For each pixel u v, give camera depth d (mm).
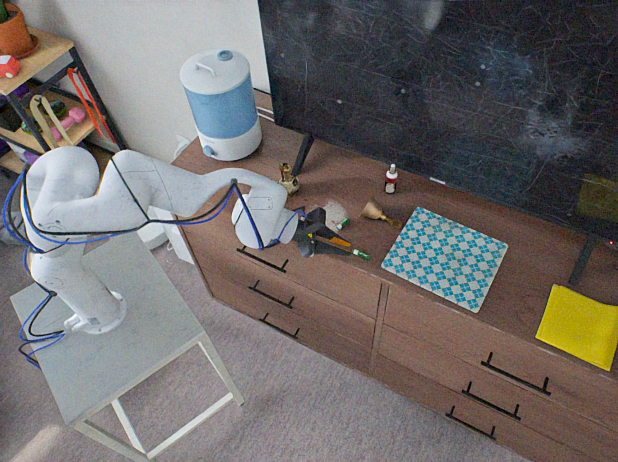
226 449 1719
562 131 925
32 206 884
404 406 1781
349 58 1046
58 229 811
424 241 1172
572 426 1205
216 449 1720
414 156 1170
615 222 1023
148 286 1344
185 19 1481
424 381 1465
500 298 1078
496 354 1123
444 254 1148
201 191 879
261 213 941
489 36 857
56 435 1771
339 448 1706
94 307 1191
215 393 1837
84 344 1251
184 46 1579
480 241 1165
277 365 1891
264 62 1452
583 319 1035
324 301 1385
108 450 1733
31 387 1879
